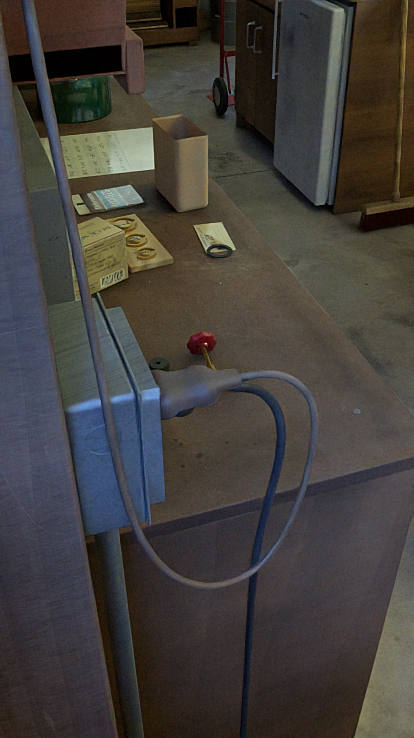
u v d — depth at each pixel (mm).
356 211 3239
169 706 880
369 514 778
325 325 926
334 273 2820
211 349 870
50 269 499
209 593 768
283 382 836
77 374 396
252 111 3763
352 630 917
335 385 831
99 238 954
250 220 3174
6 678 460
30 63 418
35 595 421
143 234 1092
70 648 463
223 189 3426
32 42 269
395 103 2984
